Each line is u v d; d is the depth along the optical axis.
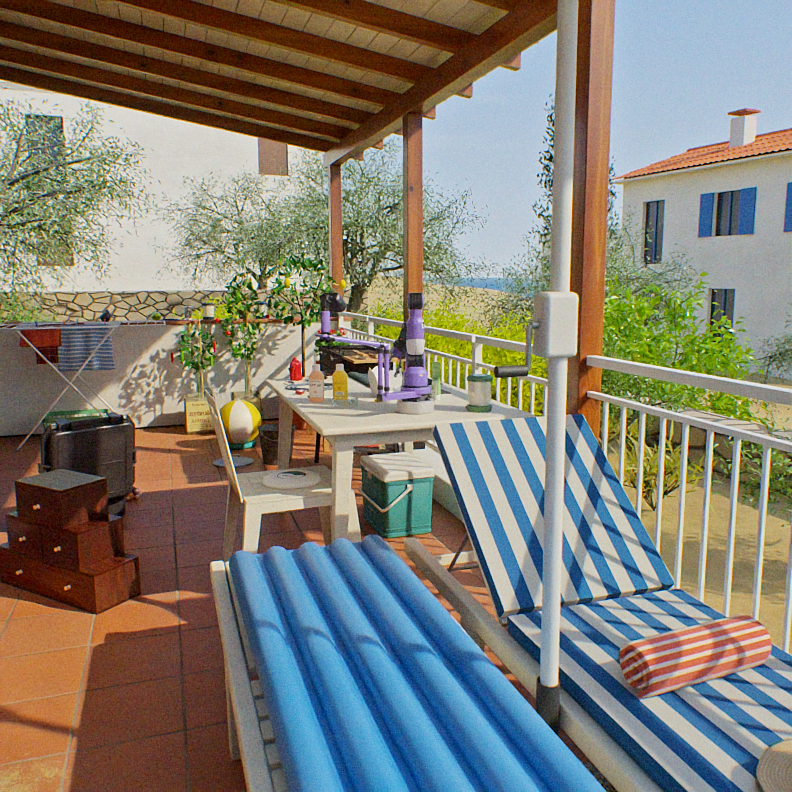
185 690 2.216
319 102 5.210
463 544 2.329
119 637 2.546
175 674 2.306
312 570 2.121
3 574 3.000
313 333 6.428
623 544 2.142
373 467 3.565
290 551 2.334
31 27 4.589
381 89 4.729
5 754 1.924
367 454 5.071
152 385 6.065
